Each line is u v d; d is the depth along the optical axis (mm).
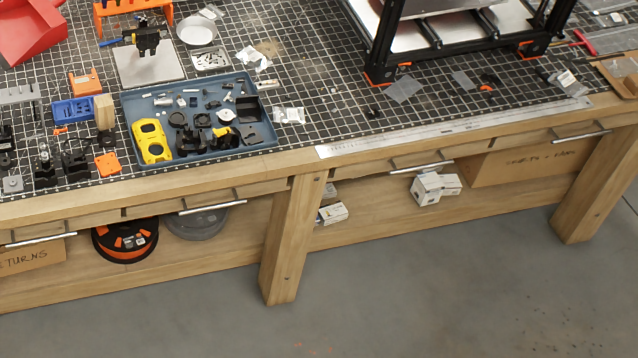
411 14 1927
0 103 1828
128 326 2333
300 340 2282
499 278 2396
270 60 2035
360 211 2335
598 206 2327
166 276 2295
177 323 2334
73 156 1799
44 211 1734
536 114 1871
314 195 1983
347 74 1989
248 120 1885
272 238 2181
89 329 2331
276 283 2266
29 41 2118
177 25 2105
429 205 2340
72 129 1895
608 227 2507
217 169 1797
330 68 2006
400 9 1759
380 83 1926
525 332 2272
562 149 2304
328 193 2359
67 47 2100
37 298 2239
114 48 2074
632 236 2480
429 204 2338
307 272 2436
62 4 2226
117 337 2310
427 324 2301
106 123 1875
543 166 2353
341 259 2463
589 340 2248
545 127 1890
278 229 2112
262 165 1800
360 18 1982
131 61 2037
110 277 2238
